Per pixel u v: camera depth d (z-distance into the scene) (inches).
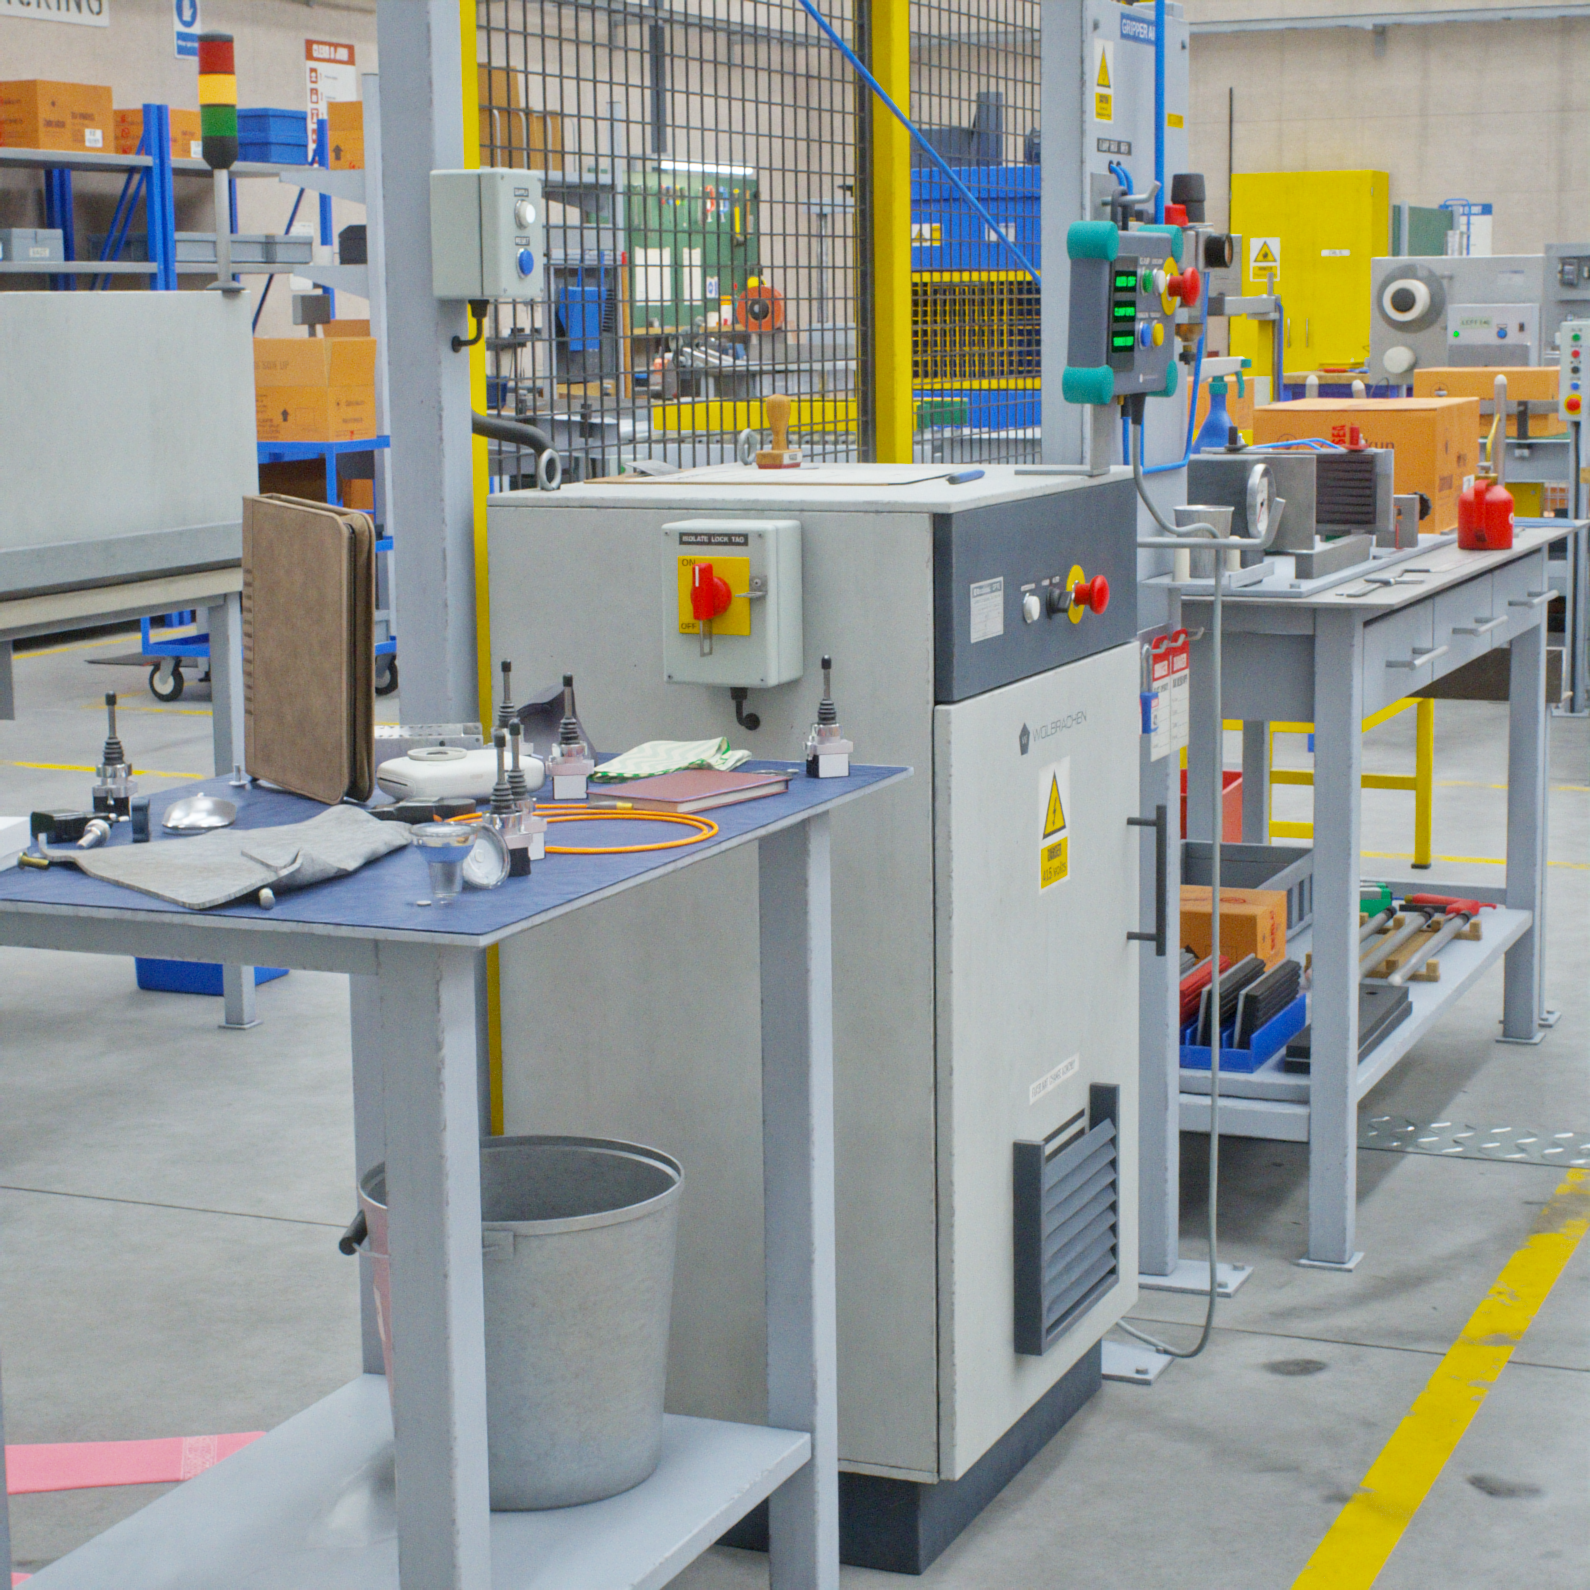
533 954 123.75
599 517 119.97
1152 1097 155.97
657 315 676.97
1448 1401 139.81
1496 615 187.73
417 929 83.33
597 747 121.38
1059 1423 136.66
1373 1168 177.15
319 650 103.48
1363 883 204.87
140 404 199.12
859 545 116.03
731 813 101.39
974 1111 119.97
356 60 564.38
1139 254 127.49
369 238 395.14
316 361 379.75
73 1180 178.13
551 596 121.23
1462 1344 147.34
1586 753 334.10
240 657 212.31
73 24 487.93
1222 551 138.66
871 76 159.65
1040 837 125.66
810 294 159.88
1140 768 153.82
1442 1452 133.69
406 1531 88.52
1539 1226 165.73
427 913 85.43
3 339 186.18
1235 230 700.89
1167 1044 155.31
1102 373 124.27
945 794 116.20
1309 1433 136.16
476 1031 125.10
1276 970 168.72
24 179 478.51
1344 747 155.20
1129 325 126.64
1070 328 124.68
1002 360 521.20
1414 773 321.81
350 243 405.98
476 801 104.50
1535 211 690.84
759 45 724.78
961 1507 125.42
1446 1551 123.23
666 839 96.66
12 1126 190.06
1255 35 709.05
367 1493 106.89
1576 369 354.74
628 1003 122.42
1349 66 701.96
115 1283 159.24
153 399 200.39
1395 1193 172.19
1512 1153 179.42
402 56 118.91
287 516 104.25
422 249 119.73
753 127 723.78
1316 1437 135.67
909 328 169.28
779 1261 111.68
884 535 115.60
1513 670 202.99
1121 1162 137.94
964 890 117.83
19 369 187.70
